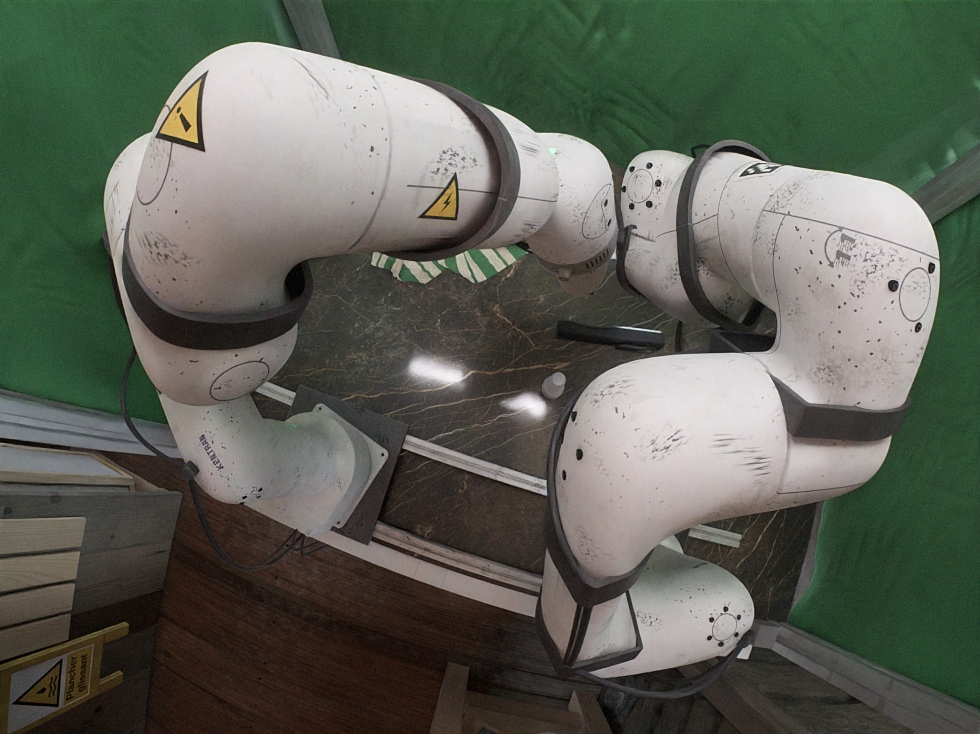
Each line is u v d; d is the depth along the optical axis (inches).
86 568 35.08
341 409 22.78
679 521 6.35
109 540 38.93
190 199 3.84
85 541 35.01
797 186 6.03
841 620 16.87
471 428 23.63
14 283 10.78
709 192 8.58
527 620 50.56
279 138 3.90
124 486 49.79
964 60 9.91
